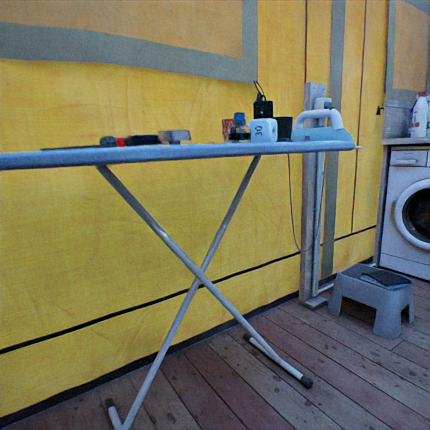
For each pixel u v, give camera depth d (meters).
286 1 1.247
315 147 0.802
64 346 0.983
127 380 1.109
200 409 0.971
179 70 1.020
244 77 1.174
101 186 0.951
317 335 1.335
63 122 0.857
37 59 0.778
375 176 1.954
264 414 0.942
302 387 1.044
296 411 0.947
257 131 0.750
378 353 1.195
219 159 1.209
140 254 1.076
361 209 1.925
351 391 1.014
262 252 1.449
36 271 0.884
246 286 1.432
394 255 1.924
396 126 1.837
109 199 0.974
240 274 1.393
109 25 0.861
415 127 1.731
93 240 0.974
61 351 0.981
